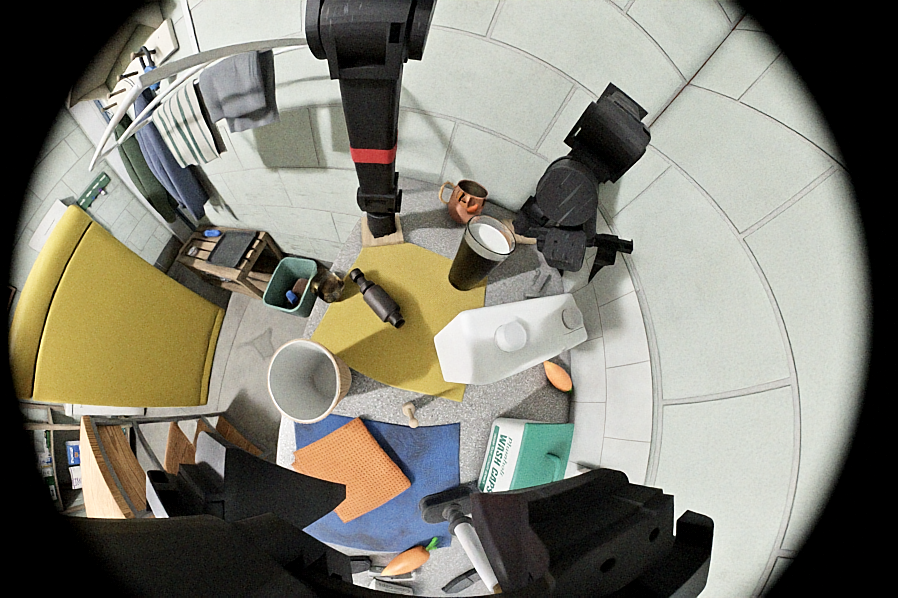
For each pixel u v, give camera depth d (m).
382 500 0.202
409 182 0.492
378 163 0.178
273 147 0.339
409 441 0.265
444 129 0.345
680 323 0.156
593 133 0.090
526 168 0.405
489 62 0.164
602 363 0.306
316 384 0.258
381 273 0.361
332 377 0.269
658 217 0.195
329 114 0.286
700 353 0.111
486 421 0.307
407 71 0.199
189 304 0.546
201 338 0.656
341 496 0.067
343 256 0.354
